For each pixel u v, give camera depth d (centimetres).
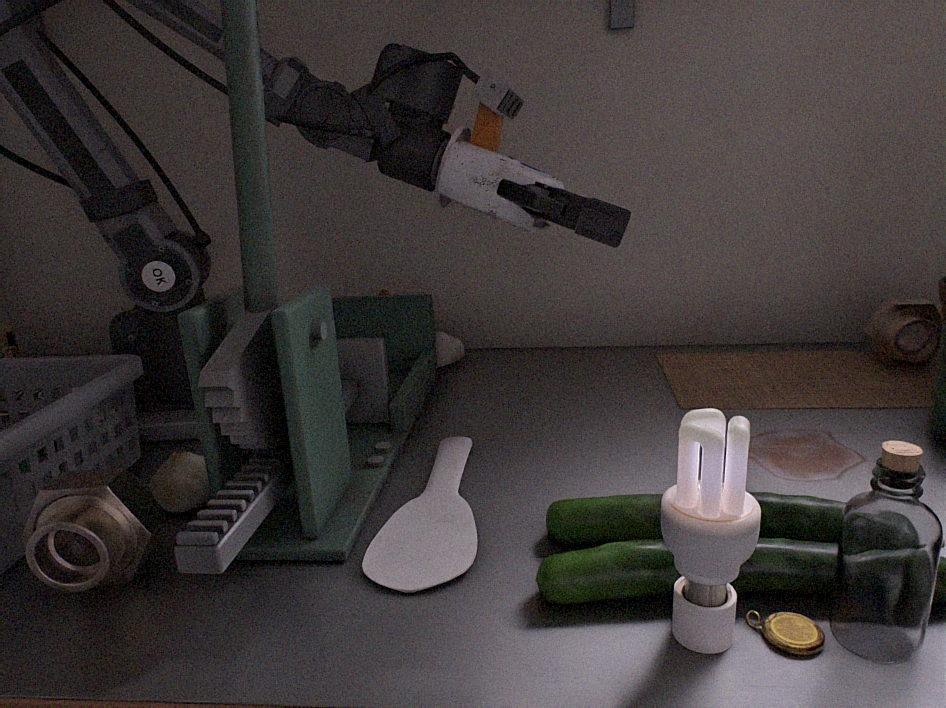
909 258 75.7
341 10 73.2
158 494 47.2
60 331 88.1
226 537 35.1
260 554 41.8
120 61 77.0
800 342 79.7
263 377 40.5
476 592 38.1
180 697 31.8
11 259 85.6
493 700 30.7
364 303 70.9
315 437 42.2
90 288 85.9
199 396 39.9
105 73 77.5
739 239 76.7
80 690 32.5
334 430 45.7
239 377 37.5
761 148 73.6
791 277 77.5
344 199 79.4
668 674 31.7
